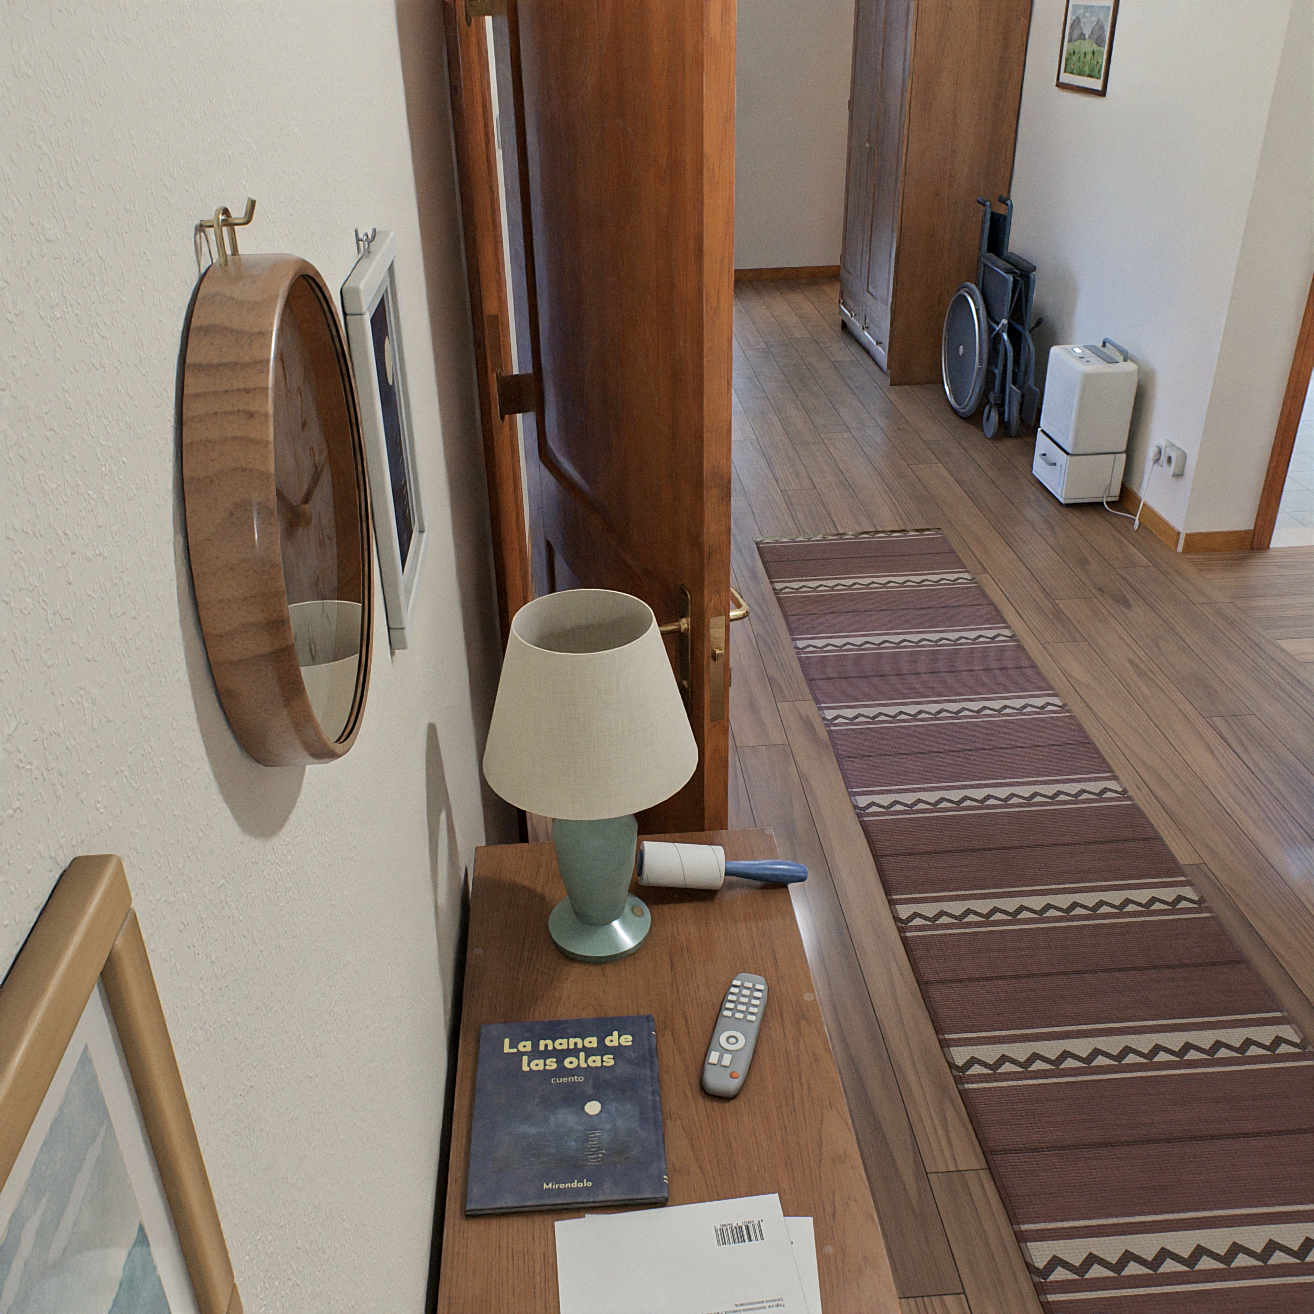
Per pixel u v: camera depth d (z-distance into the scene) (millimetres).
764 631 3955
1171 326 4371
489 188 3203
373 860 964
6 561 374
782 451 5427
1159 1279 1988
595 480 2099
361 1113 865
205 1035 535
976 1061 2382
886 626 3956
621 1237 1133
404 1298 1001
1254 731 3381
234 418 540
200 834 543
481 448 2379
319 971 758
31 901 378
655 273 1647
